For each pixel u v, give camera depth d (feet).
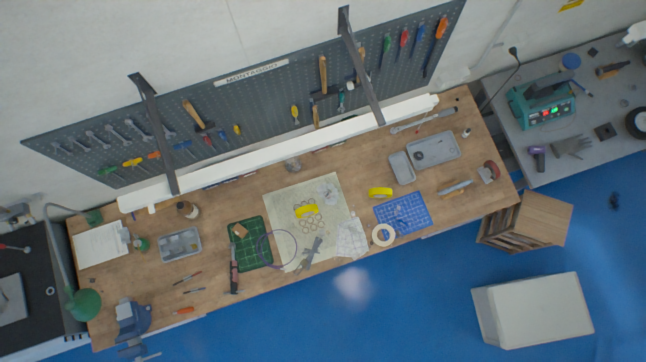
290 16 5.324
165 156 5.463
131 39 4.769
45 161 6.624
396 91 8.547
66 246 9.089
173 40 5.016
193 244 8.645
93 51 4.744
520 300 9.844
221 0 4.672
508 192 8.847
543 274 11.304
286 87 6.882
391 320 11.134
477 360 10.856
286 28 5.524
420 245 11.562
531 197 9.111
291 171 9.026
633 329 10.931
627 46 9.539
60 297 8.306
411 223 8.740
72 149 6.456
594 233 11.517
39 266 8.411
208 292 8.533
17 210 7.483
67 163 6.808
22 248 8.331
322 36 5.967
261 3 4.929
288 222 8.818
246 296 8.497
